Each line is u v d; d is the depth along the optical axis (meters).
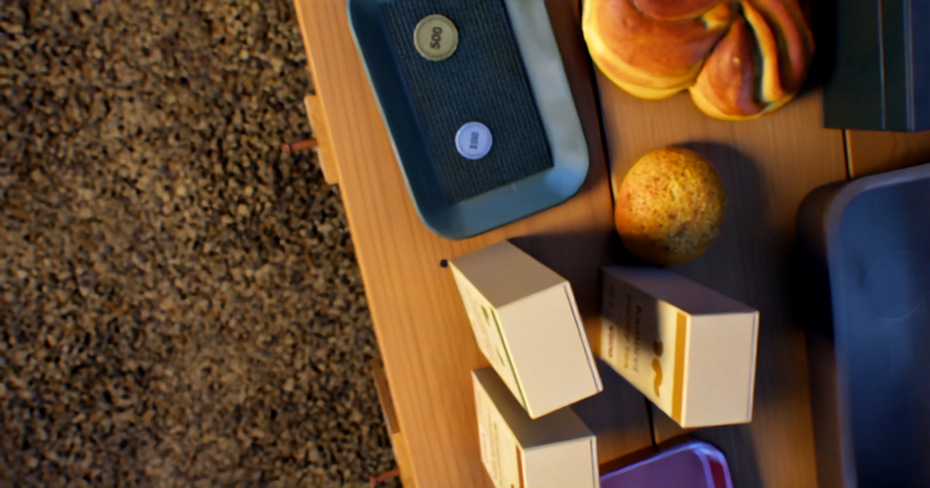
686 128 0.516
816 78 0.527
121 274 1.296
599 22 0.457
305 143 0.549
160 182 1.277
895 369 0.578
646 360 0.455
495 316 0.385
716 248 0.536
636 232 0.495
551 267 0.517
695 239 0.494
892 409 0.584
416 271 0.500
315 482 1.428
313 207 1.330
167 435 1.357
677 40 0.451
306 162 1.318
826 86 0.518
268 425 1.389
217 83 1.270
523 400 0.402
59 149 1.249
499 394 0.473
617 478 0.549
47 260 1.270
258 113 1.302
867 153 0.544
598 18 0.456
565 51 0.491
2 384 1.292
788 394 0.569
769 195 0.536
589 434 0.408
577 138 0.487
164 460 1.366
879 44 0.464
